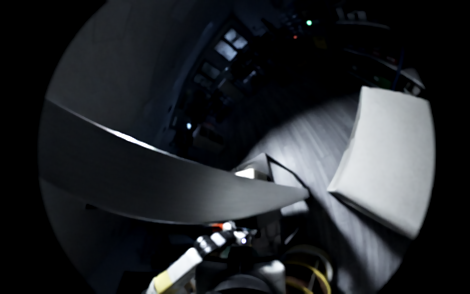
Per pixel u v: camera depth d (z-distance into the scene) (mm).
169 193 102
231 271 54
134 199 67
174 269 135
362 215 332
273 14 880
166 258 1157
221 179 174
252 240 467
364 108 157
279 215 263
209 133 2773
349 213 442
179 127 8298
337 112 786
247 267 61
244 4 929
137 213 63
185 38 1322
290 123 1346
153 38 593
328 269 245
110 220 895
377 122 117
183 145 4282
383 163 93
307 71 1261
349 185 173
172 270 131
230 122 3023
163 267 988
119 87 655
